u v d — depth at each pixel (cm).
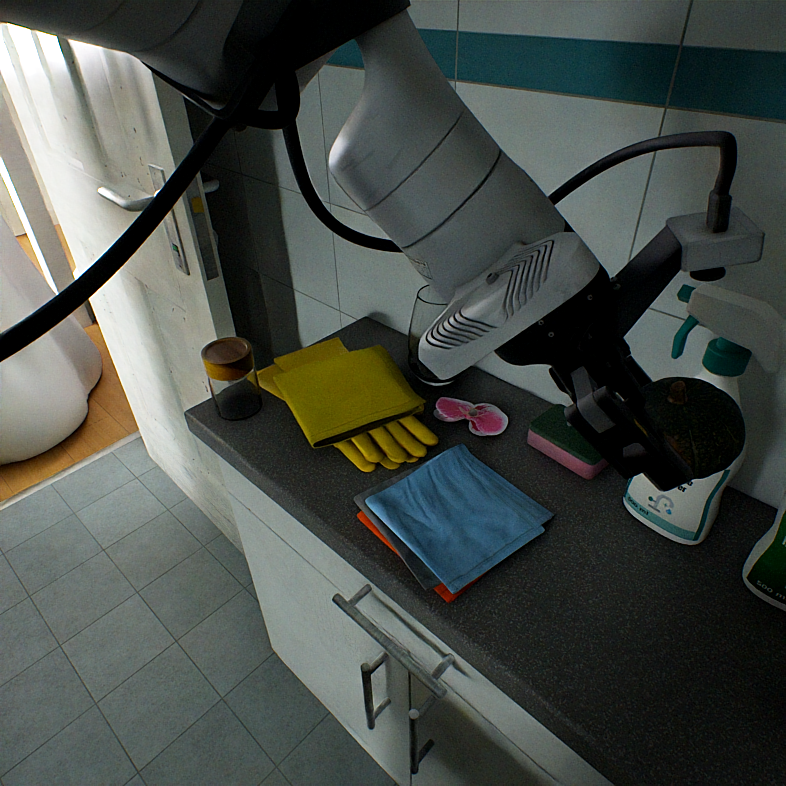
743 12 46.5
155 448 179.5
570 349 29.9
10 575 155.8
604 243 63.8
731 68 48.7
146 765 118.1
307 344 119.1
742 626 52.6
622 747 44.8
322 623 89.4
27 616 145.9
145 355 143.2
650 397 36.4
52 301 17.8
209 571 155.4
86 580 154.0
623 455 31.2
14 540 165.4
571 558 58.9
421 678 60.1
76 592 151.1
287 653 114.4
